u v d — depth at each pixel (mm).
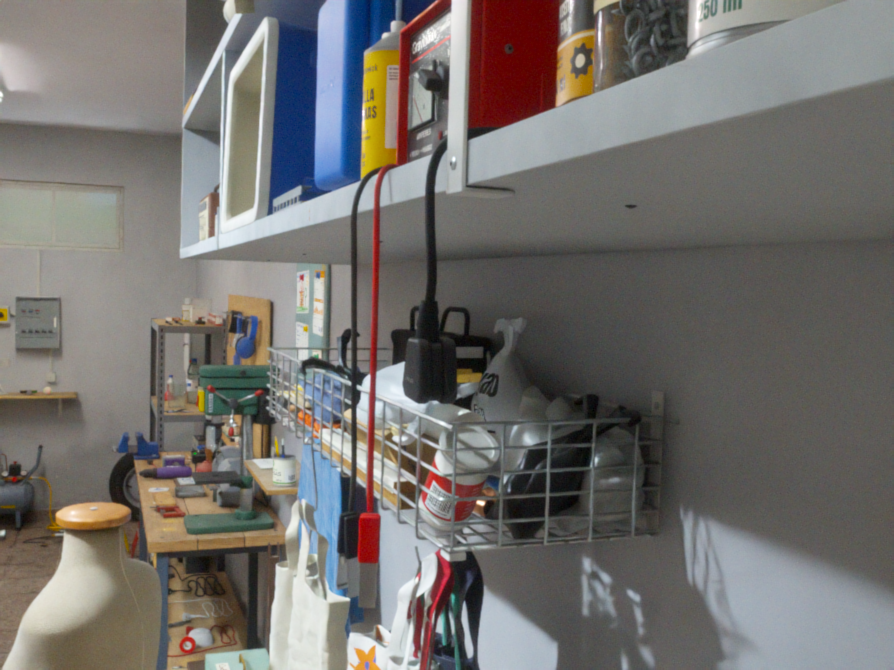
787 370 956
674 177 449
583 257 1369
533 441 1240
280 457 2965
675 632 1139
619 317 1272
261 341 3974
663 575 1165
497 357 1460
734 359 1038
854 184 451
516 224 806
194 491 4085
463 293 1825
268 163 1216
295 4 1327
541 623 1488
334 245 1351
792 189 481
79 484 6939
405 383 547
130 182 6928
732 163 395
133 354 7018
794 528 944
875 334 846
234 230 1430
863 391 859
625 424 1254
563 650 1416
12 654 1567
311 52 1223
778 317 970
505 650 1620
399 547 2203
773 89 276
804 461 931
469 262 1796
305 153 1236
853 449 870
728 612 1042
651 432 1188
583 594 1359
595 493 1127
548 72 577
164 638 3356
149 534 3383
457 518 1107
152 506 3740
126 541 6125
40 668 1526
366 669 1387
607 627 1293
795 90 267
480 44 560
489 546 1096
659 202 573
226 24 2459
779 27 274
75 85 5242
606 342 1304
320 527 2490
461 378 542
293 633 1678
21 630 1526
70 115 6224
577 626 1375
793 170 410
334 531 2356
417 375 527
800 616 933
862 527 858
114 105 5825
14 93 5511
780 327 967
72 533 1636
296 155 1232
